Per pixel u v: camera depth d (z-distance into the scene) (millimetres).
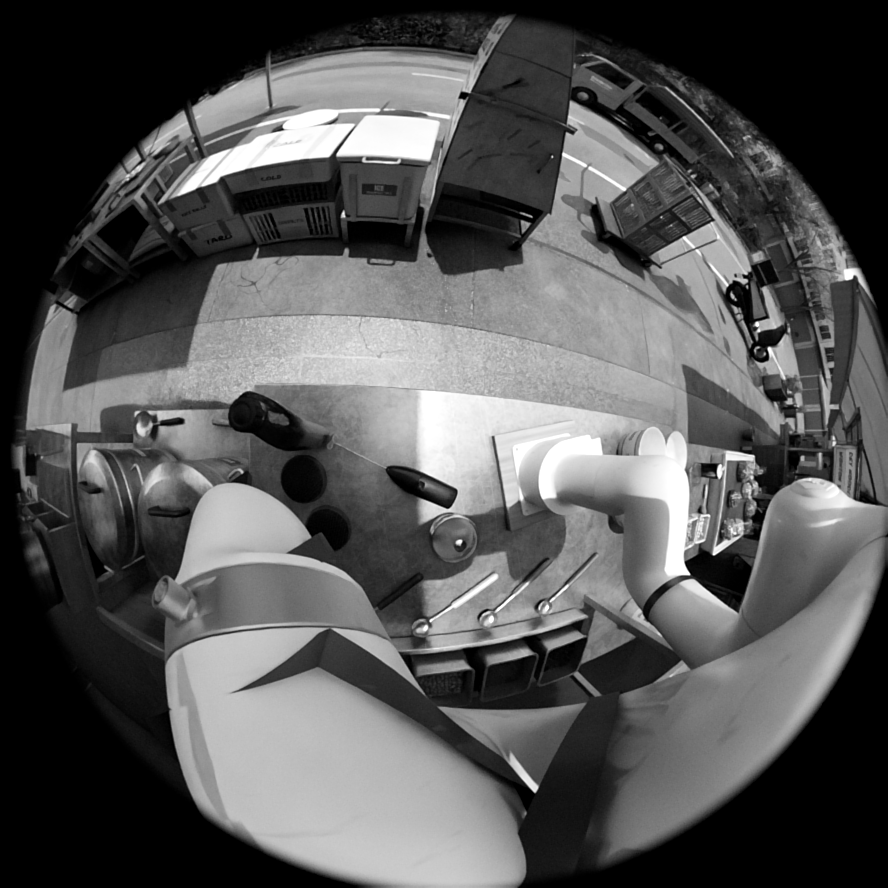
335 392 405
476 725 66
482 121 480
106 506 255
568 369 1510
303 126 474
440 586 458
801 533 50
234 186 504
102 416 688
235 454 669
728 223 4212
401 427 435
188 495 348
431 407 447
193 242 715
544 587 517
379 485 428
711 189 3108
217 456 650
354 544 418
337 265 1145
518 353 1419
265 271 1033
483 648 446
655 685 52
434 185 1123
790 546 56
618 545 573
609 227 1469
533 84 248
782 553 61
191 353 940
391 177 718
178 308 874
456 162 725
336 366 1178
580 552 539
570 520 527
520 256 1420
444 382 1316
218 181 421
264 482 376
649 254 1559
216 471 426
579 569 536
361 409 417
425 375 1291
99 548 229
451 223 1297
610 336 1613
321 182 692
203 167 341
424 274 1270
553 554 519
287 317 1095
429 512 450
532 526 503
